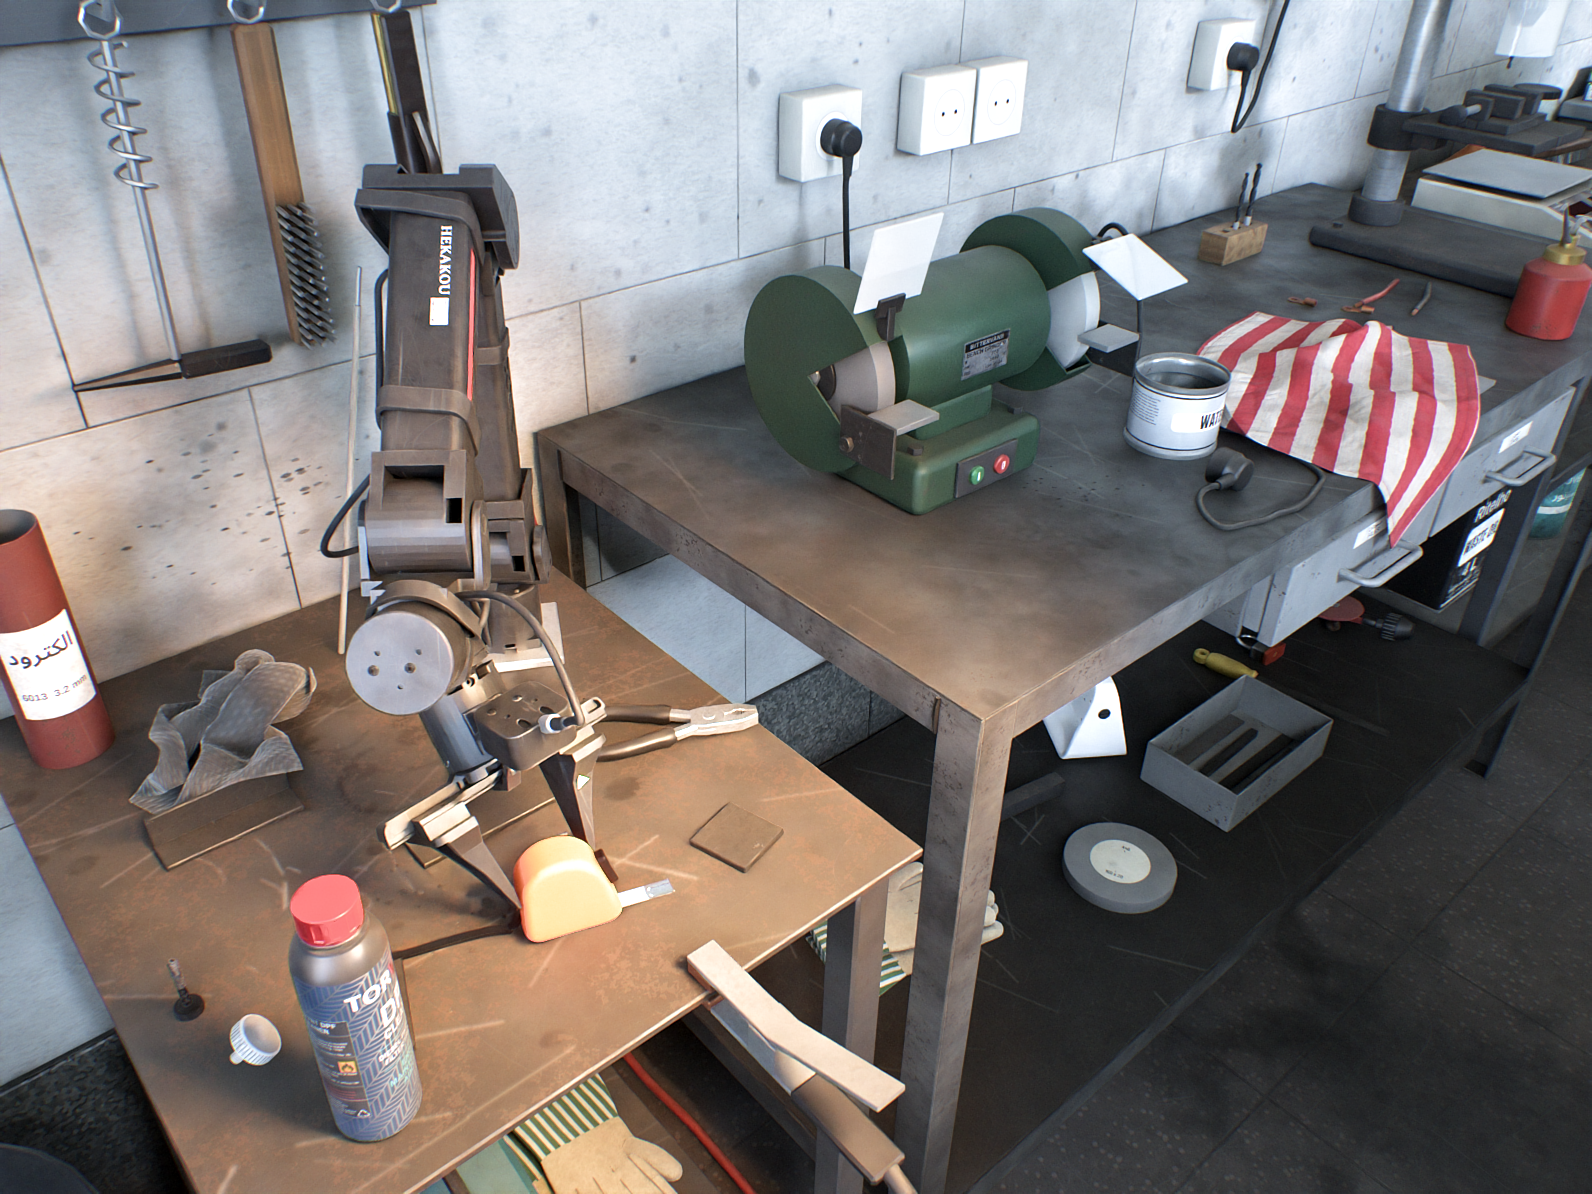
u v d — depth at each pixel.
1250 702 1.962
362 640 0.713
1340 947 1.867
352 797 0.951
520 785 0.958
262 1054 0.742
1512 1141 1.604
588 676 1.083
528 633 1.092
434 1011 0.789
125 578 1.057
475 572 0.782
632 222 1.241
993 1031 1.471
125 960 0.819
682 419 1.285
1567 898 1.956
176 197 0.956
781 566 1.050
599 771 0.980
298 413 1.096
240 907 0.858
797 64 1.292
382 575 0.798
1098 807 1.795
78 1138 1.264
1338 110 2.068
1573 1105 1.649
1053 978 1.538
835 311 0.992
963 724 0.901
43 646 0.918
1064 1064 1.435
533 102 1.116
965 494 1.138
